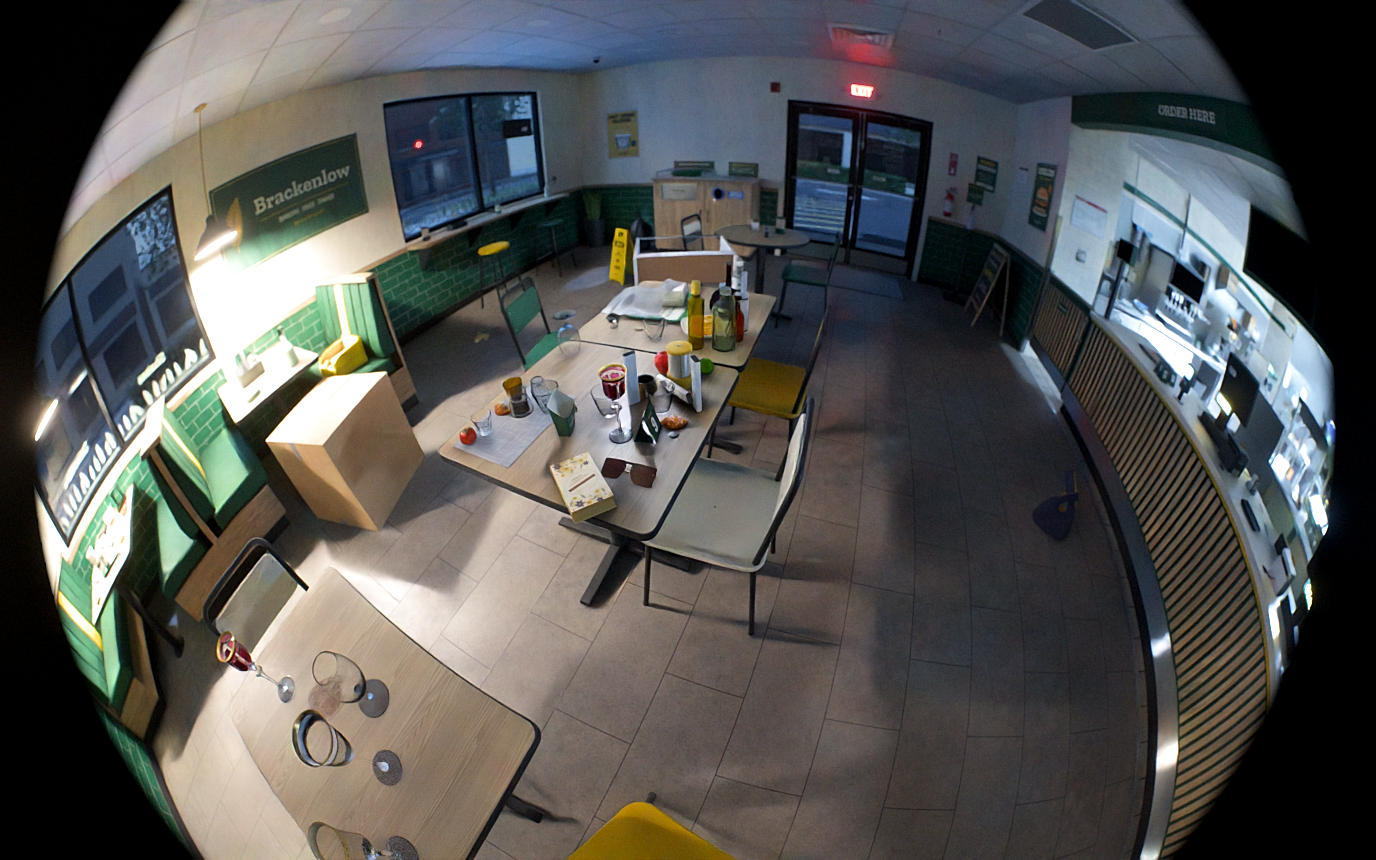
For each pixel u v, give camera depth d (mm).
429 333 3652
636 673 1301
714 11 2159
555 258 5409
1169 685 529
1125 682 803
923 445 2212
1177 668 525
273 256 1878
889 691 1169
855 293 4156
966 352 3161
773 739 1088
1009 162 3180
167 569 750
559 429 1156
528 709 1162
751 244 2882
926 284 4619
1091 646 1037
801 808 876
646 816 614
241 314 1736
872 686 1196
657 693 1241
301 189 1897
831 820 824
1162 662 657
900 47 2310
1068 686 943
